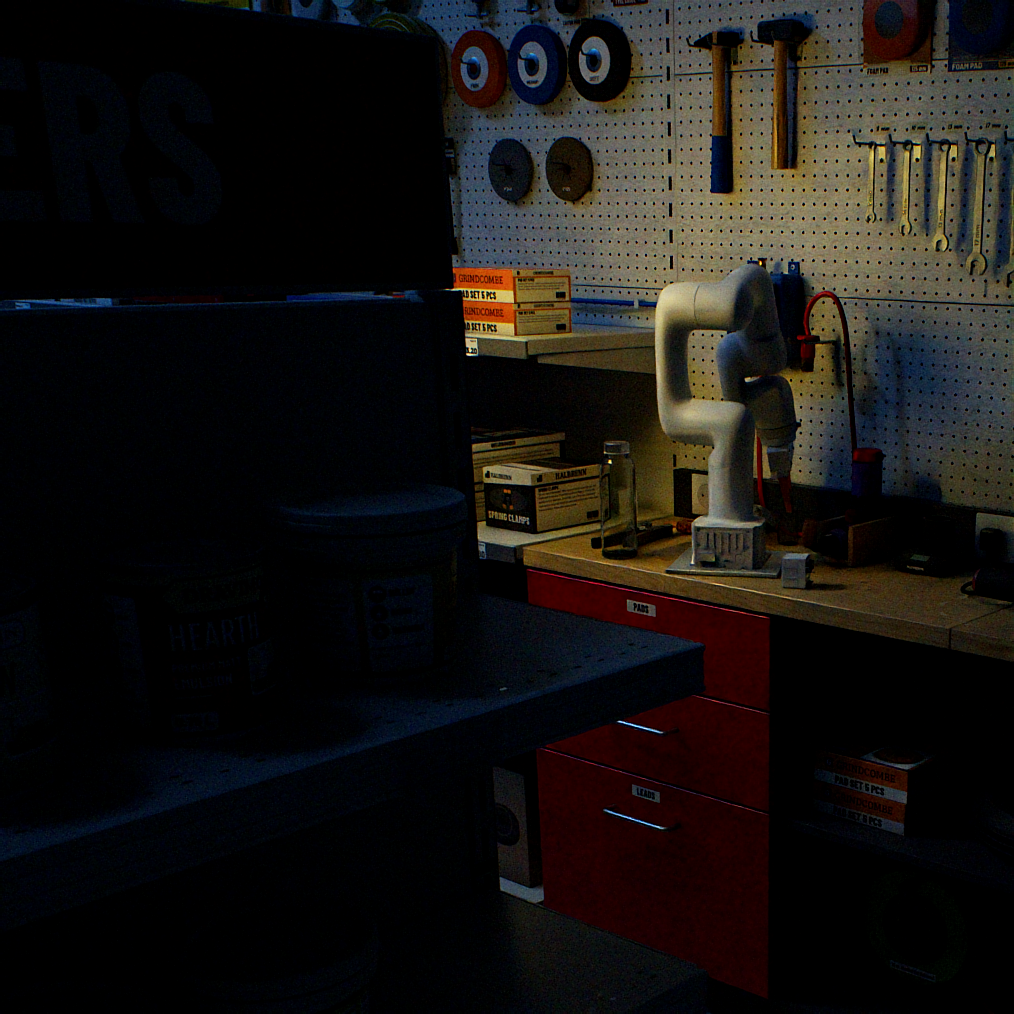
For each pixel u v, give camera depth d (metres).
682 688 1.195
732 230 2.899
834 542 2.683
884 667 2.832
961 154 2.571
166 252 1.076
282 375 1.169
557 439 3.173
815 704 2.673
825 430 2.897
